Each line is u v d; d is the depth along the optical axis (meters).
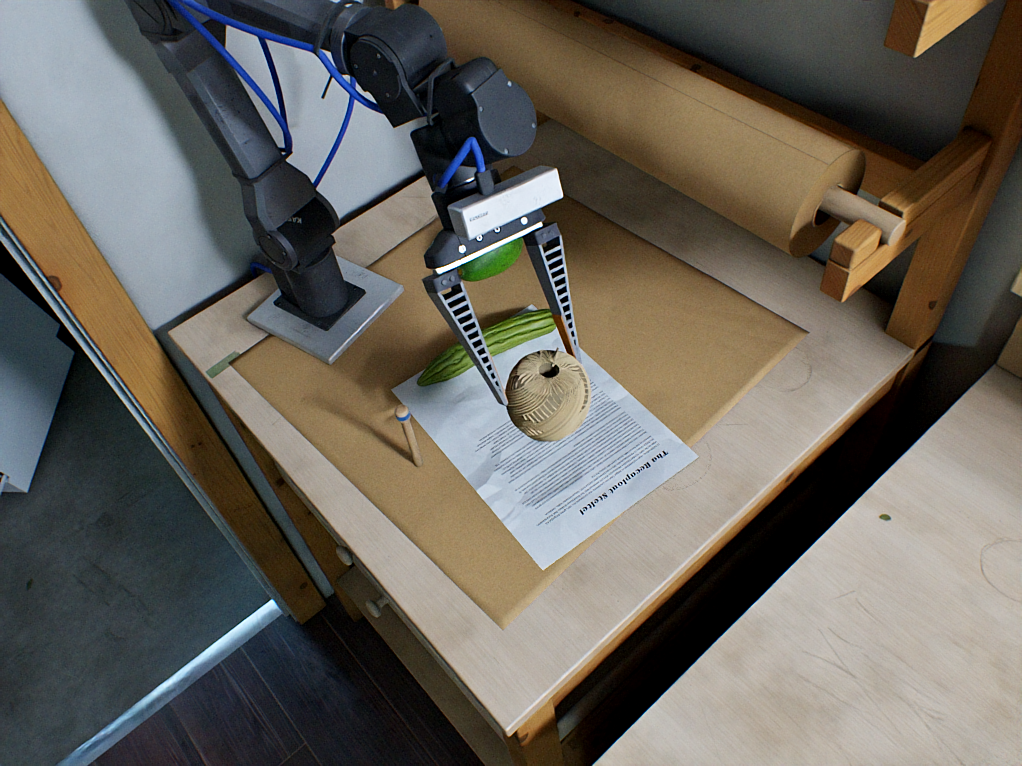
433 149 0.692
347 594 1.635
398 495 0.918
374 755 1.623
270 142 0.933
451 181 0.698
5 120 0.877
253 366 1.057
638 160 0.841
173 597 1.875
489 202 0.650
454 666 0.795
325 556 1.577
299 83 1.094
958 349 1.003
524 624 0.814
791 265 1.068
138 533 1.988
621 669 1.073
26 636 1.854
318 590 1.796
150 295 1.124
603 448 0.927
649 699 1.358
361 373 1.031
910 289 0.921
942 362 1.033
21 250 0.978
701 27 1.023
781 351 0.985
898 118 0.888
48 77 0.895
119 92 0.952
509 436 0.950
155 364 1.173
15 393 2.050
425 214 1.203
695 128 0.778
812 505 1.351
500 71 0.644
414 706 1.672
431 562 0.864
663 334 1.020
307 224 0.981
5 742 1.714
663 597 0.880
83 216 1.004
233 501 1.437
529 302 1.076
